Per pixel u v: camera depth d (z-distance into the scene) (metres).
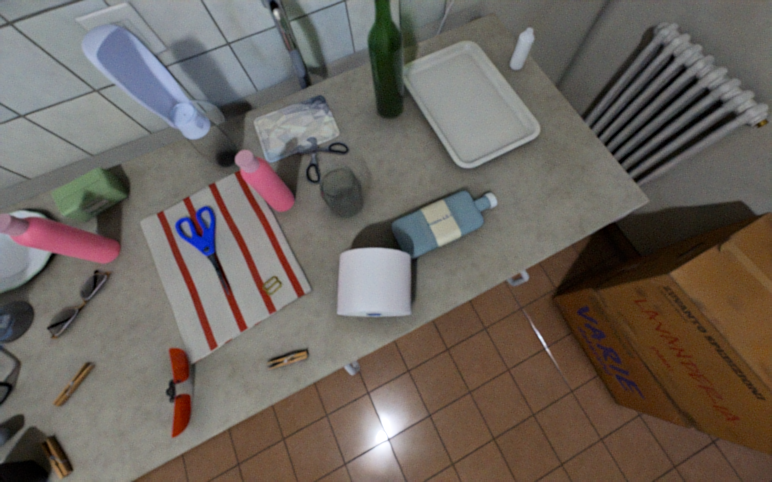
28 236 0.488
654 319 0.912
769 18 0.770
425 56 0.746
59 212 0.653
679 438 1.278
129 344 0.568
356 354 0.557
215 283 0.598
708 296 0.772
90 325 0.580
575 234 0.619
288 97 0.737
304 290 0.591
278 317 0.579
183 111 0.549
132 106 0.639
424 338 1.416
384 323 0.573
